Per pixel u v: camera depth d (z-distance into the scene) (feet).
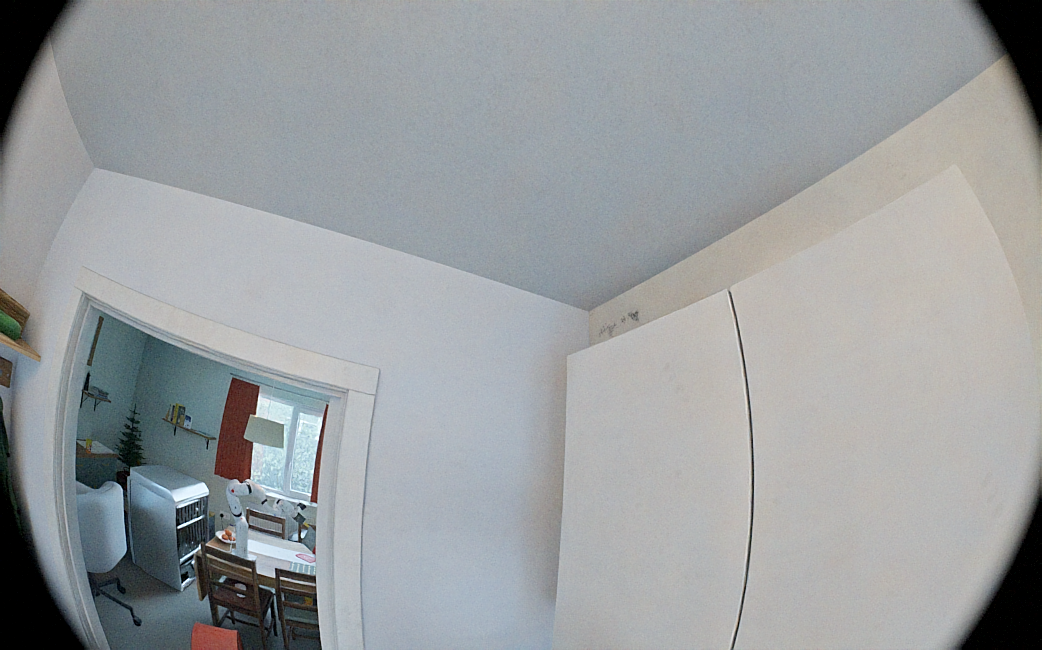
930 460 0.276
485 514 2.321
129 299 1.187
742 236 2.080
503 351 2.955
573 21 1.006
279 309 2.036
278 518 6.419
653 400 1.367
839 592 0.352
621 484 1.369
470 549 2.139
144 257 1.359
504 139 1.666
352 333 2.307
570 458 1.759
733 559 0.754
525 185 1.998
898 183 0.888
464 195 2.104
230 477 7.505
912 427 0.373
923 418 0.344
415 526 2.017
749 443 0.901
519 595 2.138
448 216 2.311
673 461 1.166
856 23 0.459
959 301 0.273
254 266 1.998
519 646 1.893
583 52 1.147
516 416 2.791
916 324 0.426
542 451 2.793
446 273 2.925
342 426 2.033
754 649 0.466
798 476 0.685
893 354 0.492
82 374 0.795
